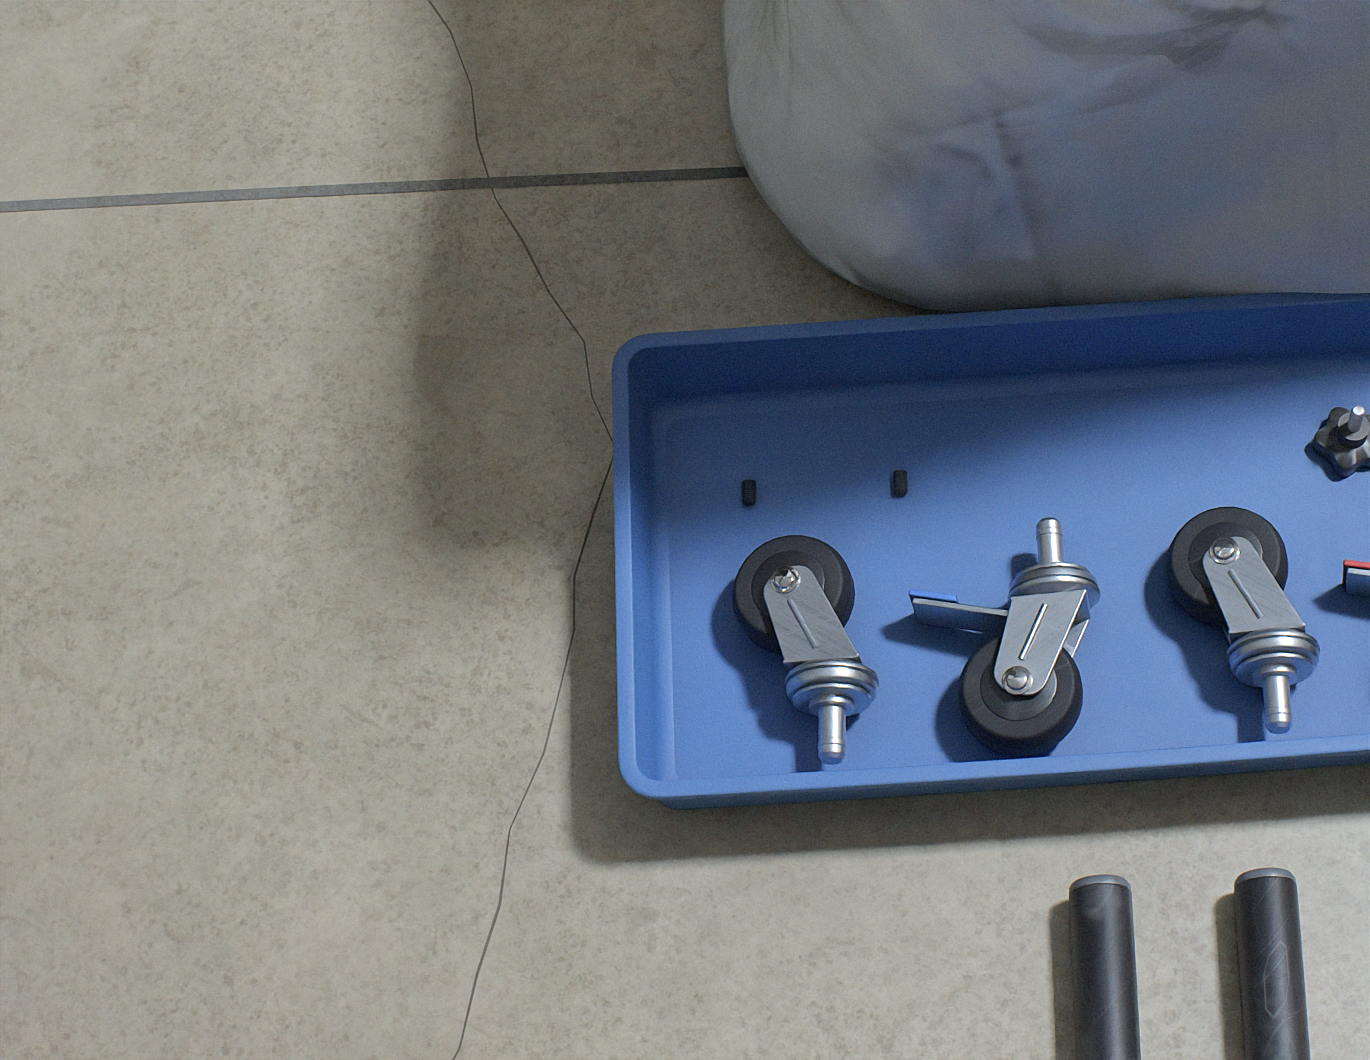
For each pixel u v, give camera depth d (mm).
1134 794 1054
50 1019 1046
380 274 1208
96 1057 1037
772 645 1077
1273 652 1039
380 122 1250
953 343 1125
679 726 1083
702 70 1248
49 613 1138
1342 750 1008
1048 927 1030
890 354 1130
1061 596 1059
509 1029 1029
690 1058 1017
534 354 1180
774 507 1128
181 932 1061
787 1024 1021
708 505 1131
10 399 1193
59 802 1094
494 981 1040
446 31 1273
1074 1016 999
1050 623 1055
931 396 1146
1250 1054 979
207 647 1123
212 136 1256
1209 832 1043
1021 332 1120
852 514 1123
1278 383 1135
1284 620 1044
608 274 1197
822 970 1030
